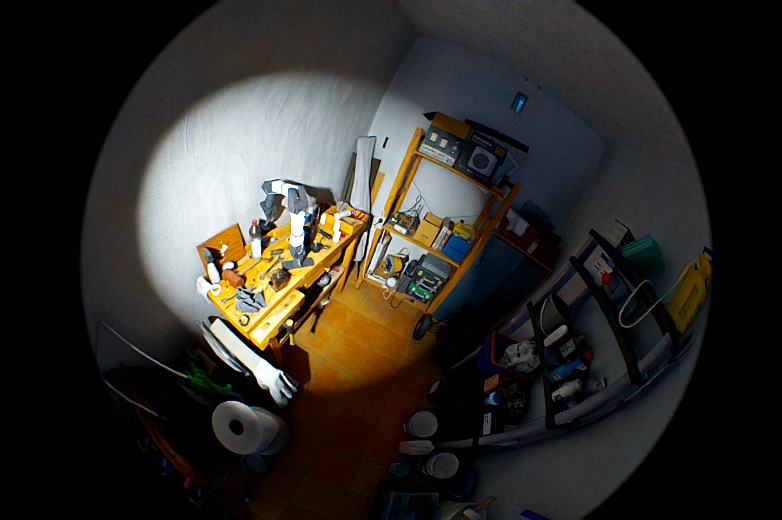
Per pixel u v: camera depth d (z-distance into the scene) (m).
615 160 0.845
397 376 1.634
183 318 0.648
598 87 0.389
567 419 0.427
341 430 1.099
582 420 0.456
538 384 1.046
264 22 0.203
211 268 0.701
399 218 1.843
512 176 1.585
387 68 1.208
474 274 1.836
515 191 1.230
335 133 1.320
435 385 1.557
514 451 0.779
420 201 2.032
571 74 0.506
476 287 1.903
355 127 1.510
